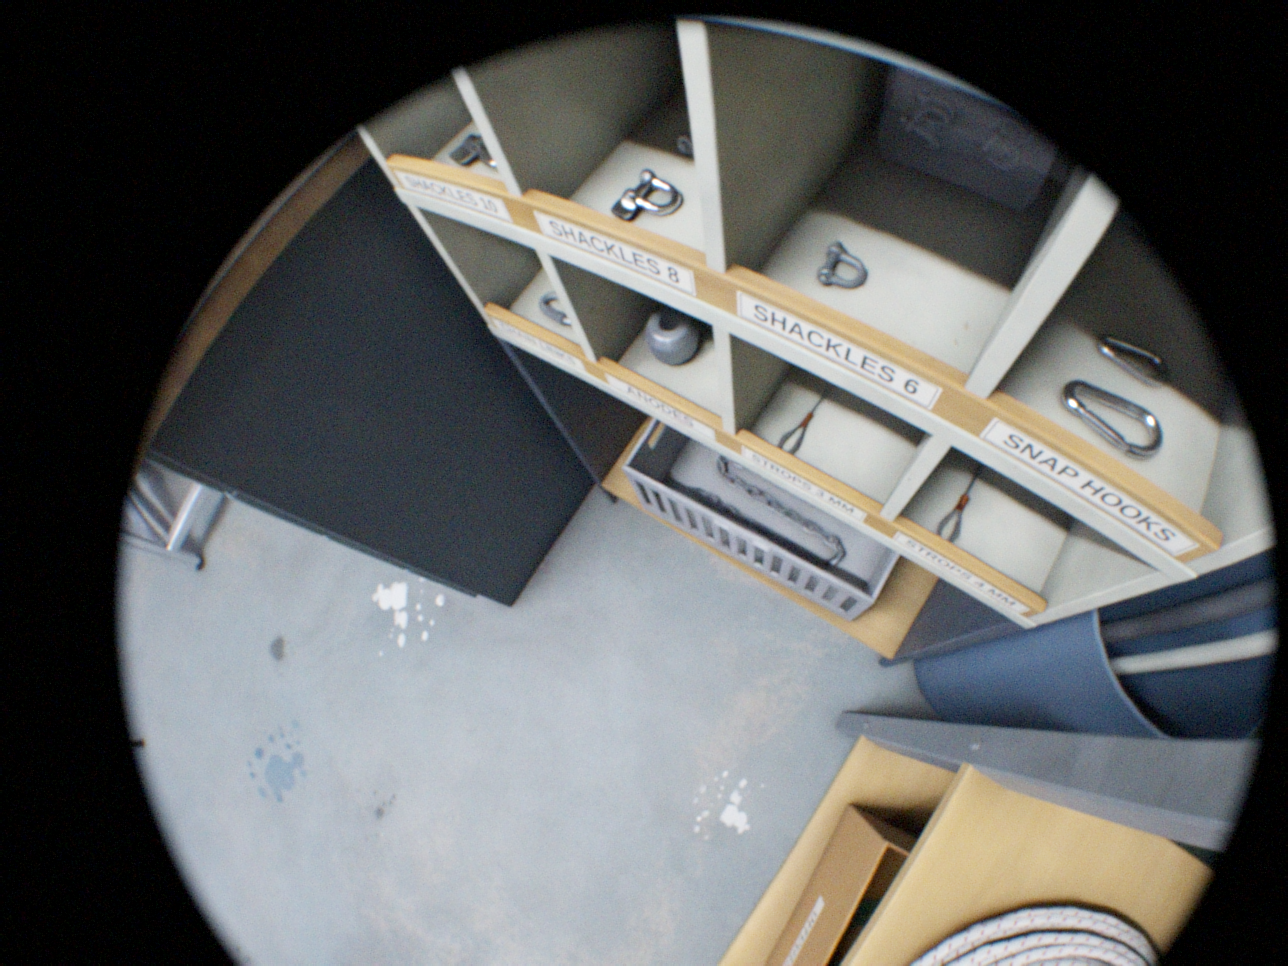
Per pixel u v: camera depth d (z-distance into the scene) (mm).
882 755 809
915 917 390
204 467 460
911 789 794
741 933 780
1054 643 565
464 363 710
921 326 339
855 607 898
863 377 336
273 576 1313
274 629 1281
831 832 795
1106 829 384
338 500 644
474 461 843
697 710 1127
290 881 1146
